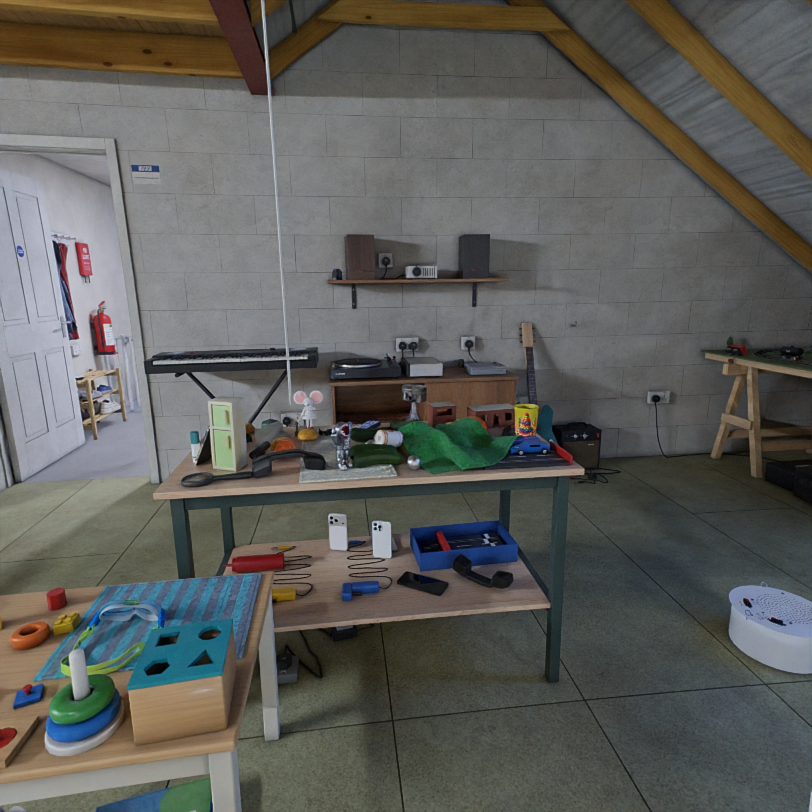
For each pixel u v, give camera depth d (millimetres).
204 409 3447
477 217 3394
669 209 3540
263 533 2774
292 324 3397
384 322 3468
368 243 3138
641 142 3421
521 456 1625
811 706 1647
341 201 3271
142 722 917
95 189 5362
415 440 1679
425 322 3502
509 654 1857
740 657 1847
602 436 3849
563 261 3528
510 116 3287
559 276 3547
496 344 3596
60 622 1219
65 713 911
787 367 3113
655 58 2818
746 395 3918
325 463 1538
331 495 1500
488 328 3564
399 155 3255
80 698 943
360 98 3160
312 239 3298
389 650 1882
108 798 1378
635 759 1461
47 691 1054
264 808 1338
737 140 2998
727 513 2962
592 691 1693
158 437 3451
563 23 2961
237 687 1048
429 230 3375
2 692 1057
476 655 1853
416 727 1562
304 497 1491
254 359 3005
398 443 1680
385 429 1804
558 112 3317
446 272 3447
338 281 3142
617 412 3821
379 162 3249
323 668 1801
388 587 1768
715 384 3867
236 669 1086
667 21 2496
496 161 3334
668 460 3830
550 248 3497
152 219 3164
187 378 3391
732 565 2429
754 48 2426
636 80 3054
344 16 2820
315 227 3285
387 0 2830
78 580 2371
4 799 916
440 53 3162
